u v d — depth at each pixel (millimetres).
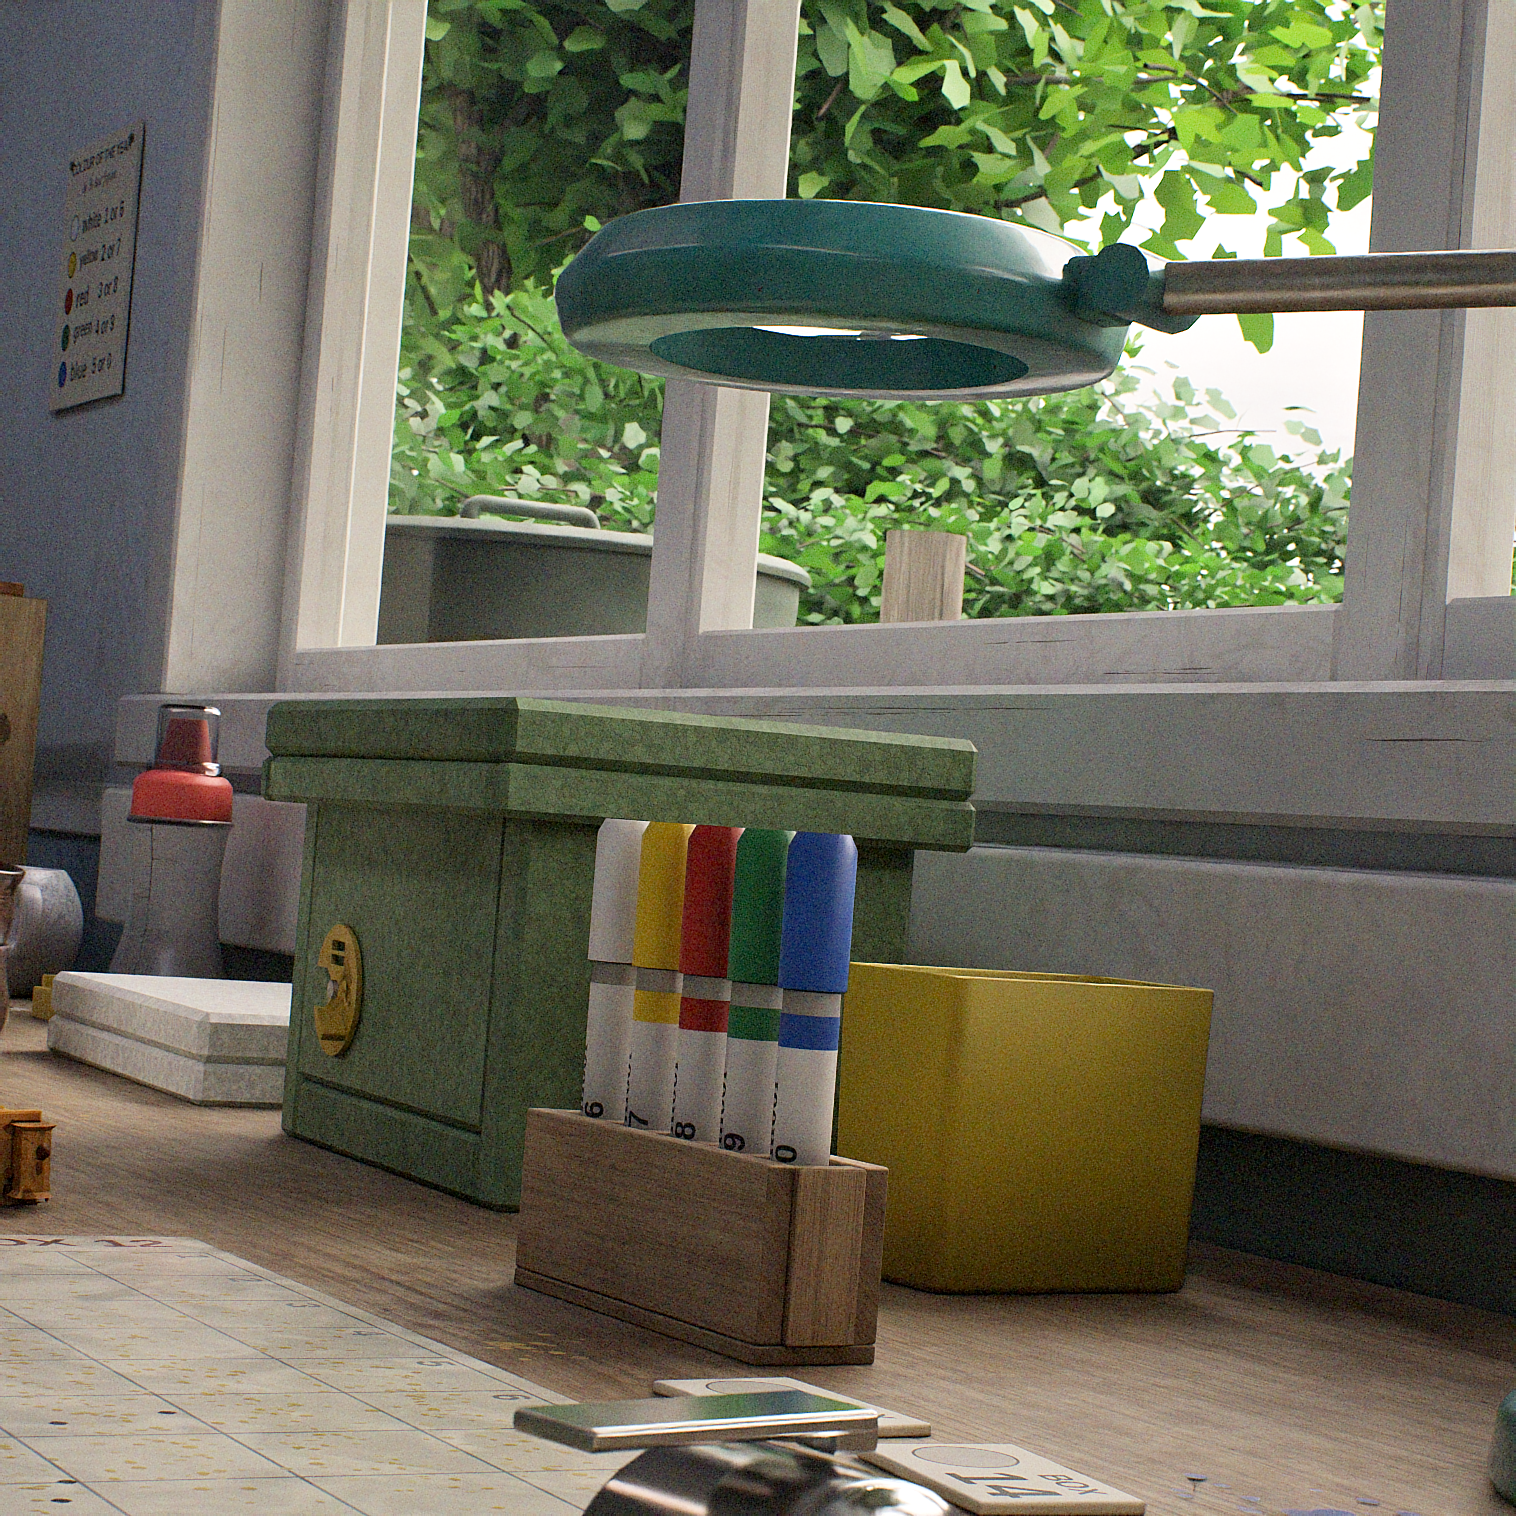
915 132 18524
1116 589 8566
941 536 3981
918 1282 995
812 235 821
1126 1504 671
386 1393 730
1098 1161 1018
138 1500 599
